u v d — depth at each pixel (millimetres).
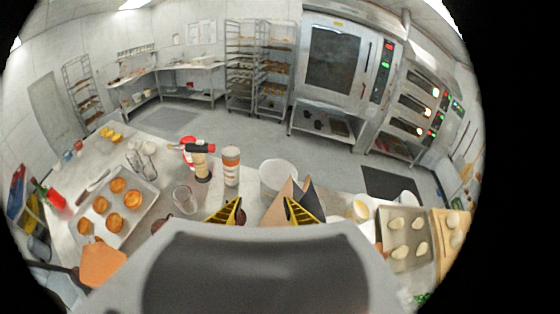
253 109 2716
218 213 105
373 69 1152
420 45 859
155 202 486
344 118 2513
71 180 478
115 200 457
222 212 113
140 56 2997
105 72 2239
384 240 298
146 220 422
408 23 682
